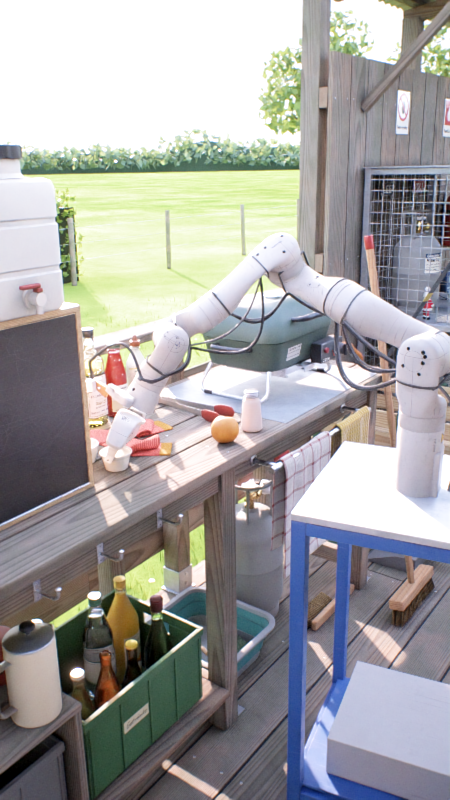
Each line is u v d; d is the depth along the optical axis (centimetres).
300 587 143.5
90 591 229.4
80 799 147.8
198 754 187.9
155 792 176.7
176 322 161.1
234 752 188.3
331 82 298.2
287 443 197.0
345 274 337.4
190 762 185.4
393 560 271.7
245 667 217.6
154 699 168.5
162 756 168.5
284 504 188.9
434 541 128.7
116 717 157.8
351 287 149.1
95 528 136.8
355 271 345.4
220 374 235.7
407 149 369.7
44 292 133.5
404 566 269.9
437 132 398.1
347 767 160.0
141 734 166.7
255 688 211.3
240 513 235.4
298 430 200.9
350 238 335.2
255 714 201.3
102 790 158.3
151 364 156.9
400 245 332.8
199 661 181.2
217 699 186.1
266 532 231.1
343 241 330.0
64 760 147.6
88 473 153.4
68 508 146.0
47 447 142.3
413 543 130.8
